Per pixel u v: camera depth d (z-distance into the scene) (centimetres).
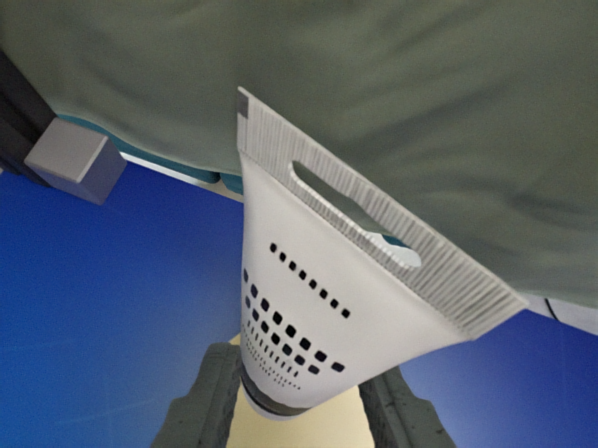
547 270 20.3
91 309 23.9
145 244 25.6
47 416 21.7
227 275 25.1
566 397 23.2
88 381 22.5
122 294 24.3
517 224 17.9
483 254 21.5
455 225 21.5
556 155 14.0
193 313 24.1
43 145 23.8
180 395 22.4
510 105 13.3
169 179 27.3
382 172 18.9
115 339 23.4
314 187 21.1
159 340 23.5
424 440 9.1
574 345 24.4
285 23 12.4
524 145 14.6
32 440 21.2
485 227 19.8
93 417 21.8
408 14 10.6
